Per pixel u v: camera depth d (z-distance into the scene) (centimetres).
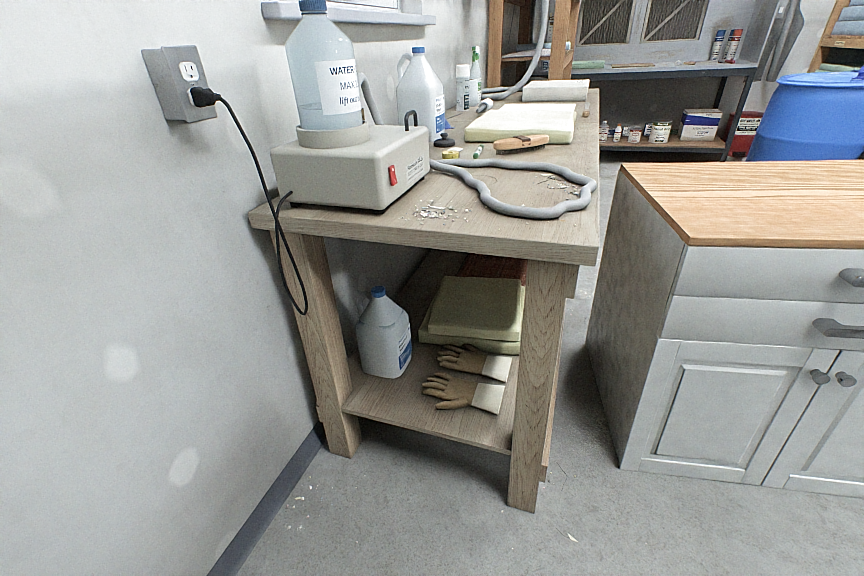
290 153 85.4
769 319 95.1
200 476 92.5
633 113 465.1
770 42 401.0
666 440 118.8
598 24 414.5
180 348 82.9
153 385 78.5
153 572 84.8
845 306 91.0
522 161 110.9
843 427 107.1
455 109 212.4
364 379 133.0
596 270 235.4
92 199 64.6
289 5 92.3
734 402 108.3
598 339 158.9
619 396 131.1
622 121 472.3
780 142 211.3
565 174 101.4
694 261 90.7
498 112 167.8
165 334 79.4
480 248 77.2
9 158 55.1
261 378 107.2
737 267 90.0
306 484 128.3
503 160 112.6
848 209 96.9
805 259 87.0
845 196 104.0
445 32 202.4
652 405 113.0
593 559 107.1
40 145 57.9
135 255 71.9
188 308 83.4
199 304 85.7
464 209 87.7
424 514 118.6
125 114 67.6
